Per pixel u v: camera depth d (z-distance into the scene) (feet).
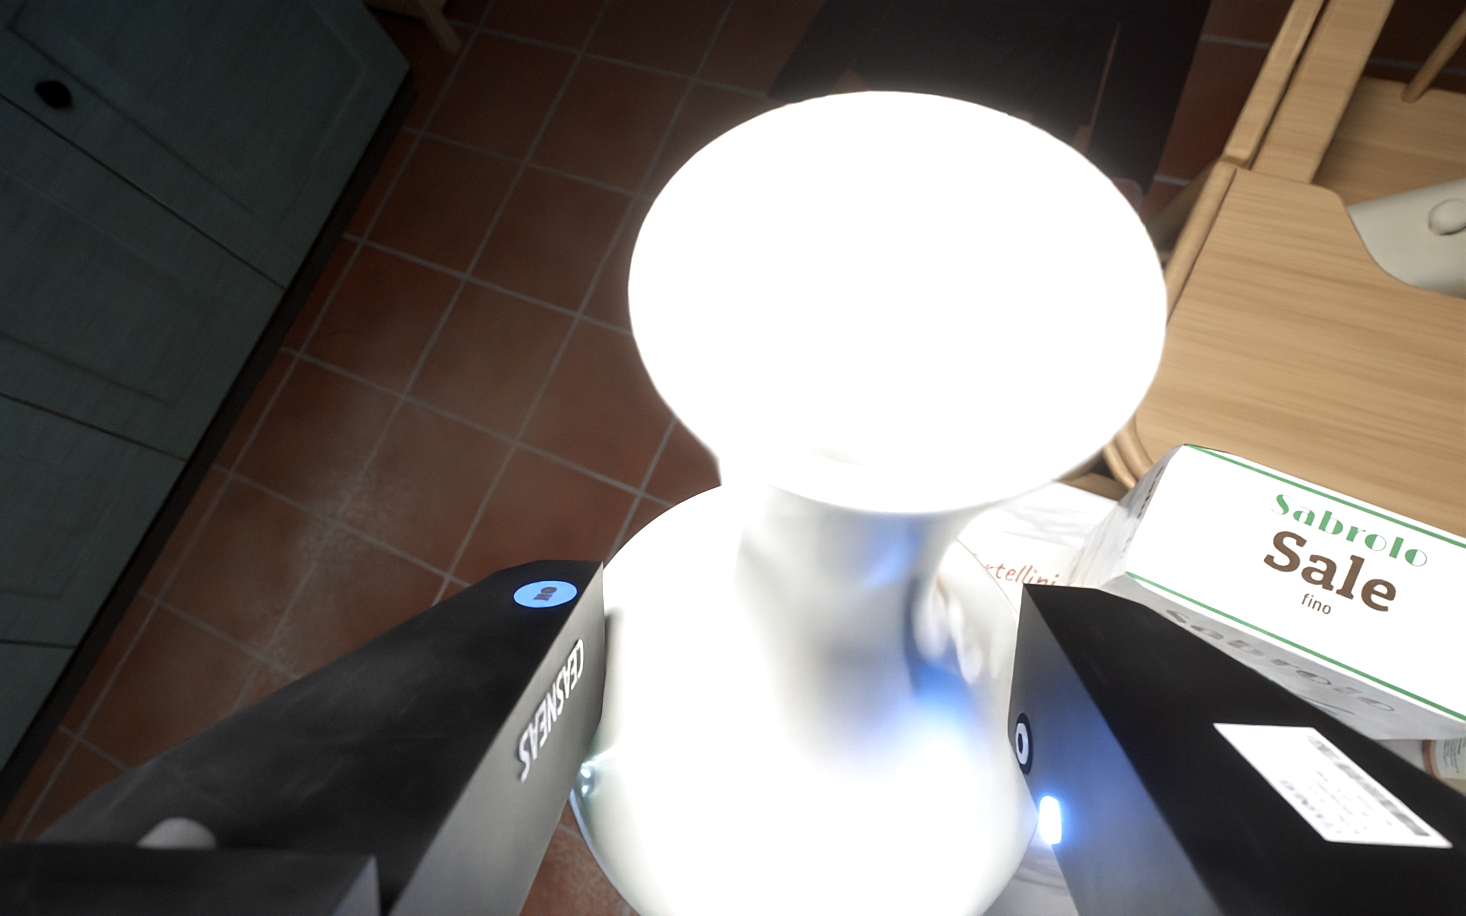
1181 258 1.768
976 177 0.204
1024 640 0.408
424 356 5.278
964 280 0.220
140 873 0.204
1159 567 0.866
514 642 0.353
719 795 0.392
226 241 4.816
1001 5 4.962
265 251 5.051
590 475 4.788
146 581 5.266
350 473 5.153
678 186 0.191
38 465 4.374
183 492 5.288
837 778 0.366
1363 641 0.813
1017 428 0.199
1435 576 0.816
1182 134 4.541
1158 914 0.258
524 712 0.318
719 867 0.406
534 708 0.330
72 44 3.893
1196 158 4.487
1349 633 0.817
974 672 0.420
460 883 0.263
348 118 5.257
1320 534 0.845
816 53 5.197
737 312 0.220
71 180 4.051
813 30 5.255
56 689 5.019
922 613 0.299
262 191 4.914
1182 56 4.643
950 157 0.204
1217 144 4.483
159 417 4.819
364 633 4.829
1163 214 3.471
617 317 5.032
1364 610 0.820
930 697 0.369
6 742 4.716
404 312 5.401
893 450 0.285
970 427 0.234
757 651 0.311
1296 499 0.857
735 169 0.198
